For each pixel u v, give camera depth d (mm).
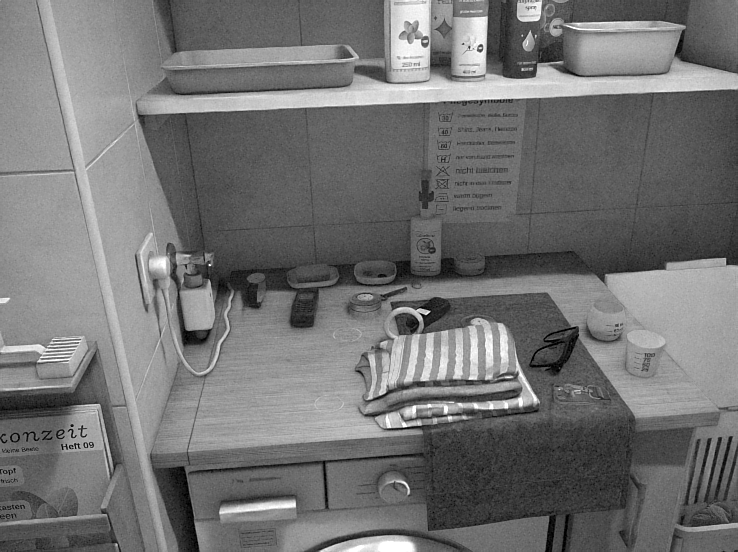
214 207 1505
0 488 915
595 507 1096
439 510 1070
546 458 1046
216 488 1072
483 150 1499
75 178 791
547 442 1032
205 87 1055
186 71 1038
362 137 1465
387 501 1085
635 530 1112
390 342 1198
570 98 1467
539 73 1163
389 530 1159
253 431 1030
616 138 1515
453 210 1554
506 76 1127
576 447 1041
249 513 1066
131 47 1030
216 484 1069
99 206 838
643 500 1084
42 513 932
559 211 1579
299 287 1466
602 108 1483
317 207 1525
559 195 1562
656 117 1502
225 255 1556
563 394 1080
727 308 1521
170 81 1051
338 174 1496
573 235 1609
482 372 1079
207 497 1078
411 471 1091
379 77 1169
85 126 805
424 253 1489
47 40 724
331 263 1587
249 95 1045
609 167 1543
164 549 1052
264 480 1073
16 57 729
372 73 1212
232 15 1339
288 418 1057
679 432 1086
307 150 1468
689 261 1489
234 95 1048
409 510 1132
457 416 1026
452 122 1466
